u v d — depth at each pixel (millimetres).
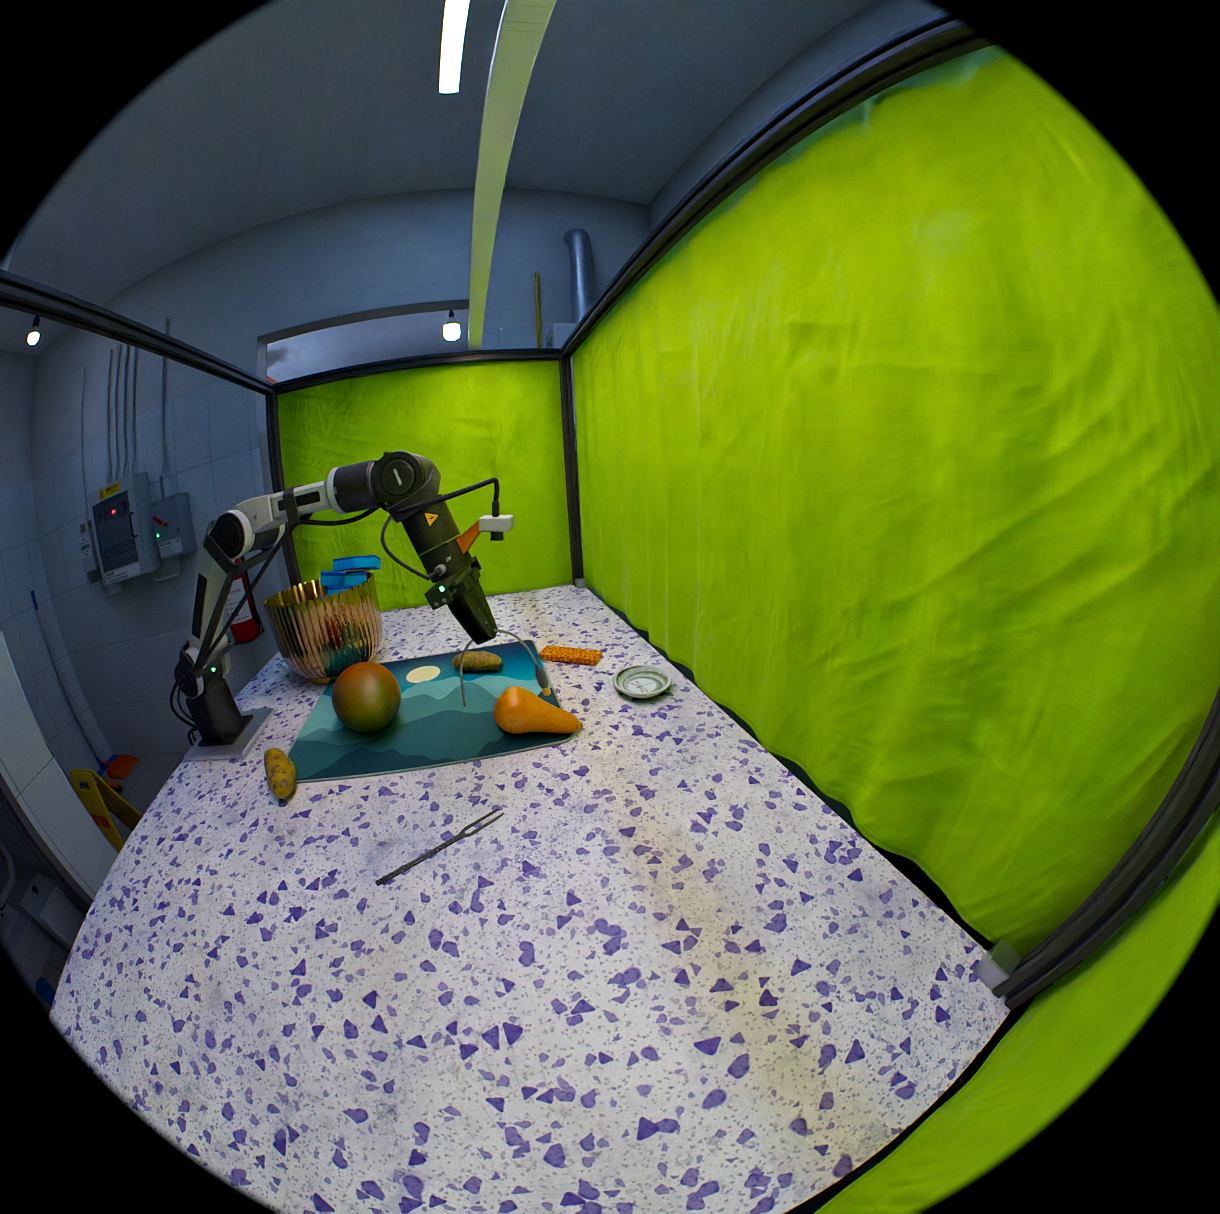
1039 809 134
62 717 800
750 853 311
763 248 293
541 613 999
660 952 227
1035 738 151
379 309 1286
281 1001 135
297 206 854
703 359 454
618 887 292
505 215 1273
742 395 410
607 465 894
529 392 1030
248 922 193
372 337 2775
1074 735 118
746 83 484
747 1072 121
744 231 308
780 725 430
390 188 999
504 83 127
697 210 331
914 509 244
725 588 513
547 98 634
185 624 1333
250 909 207
